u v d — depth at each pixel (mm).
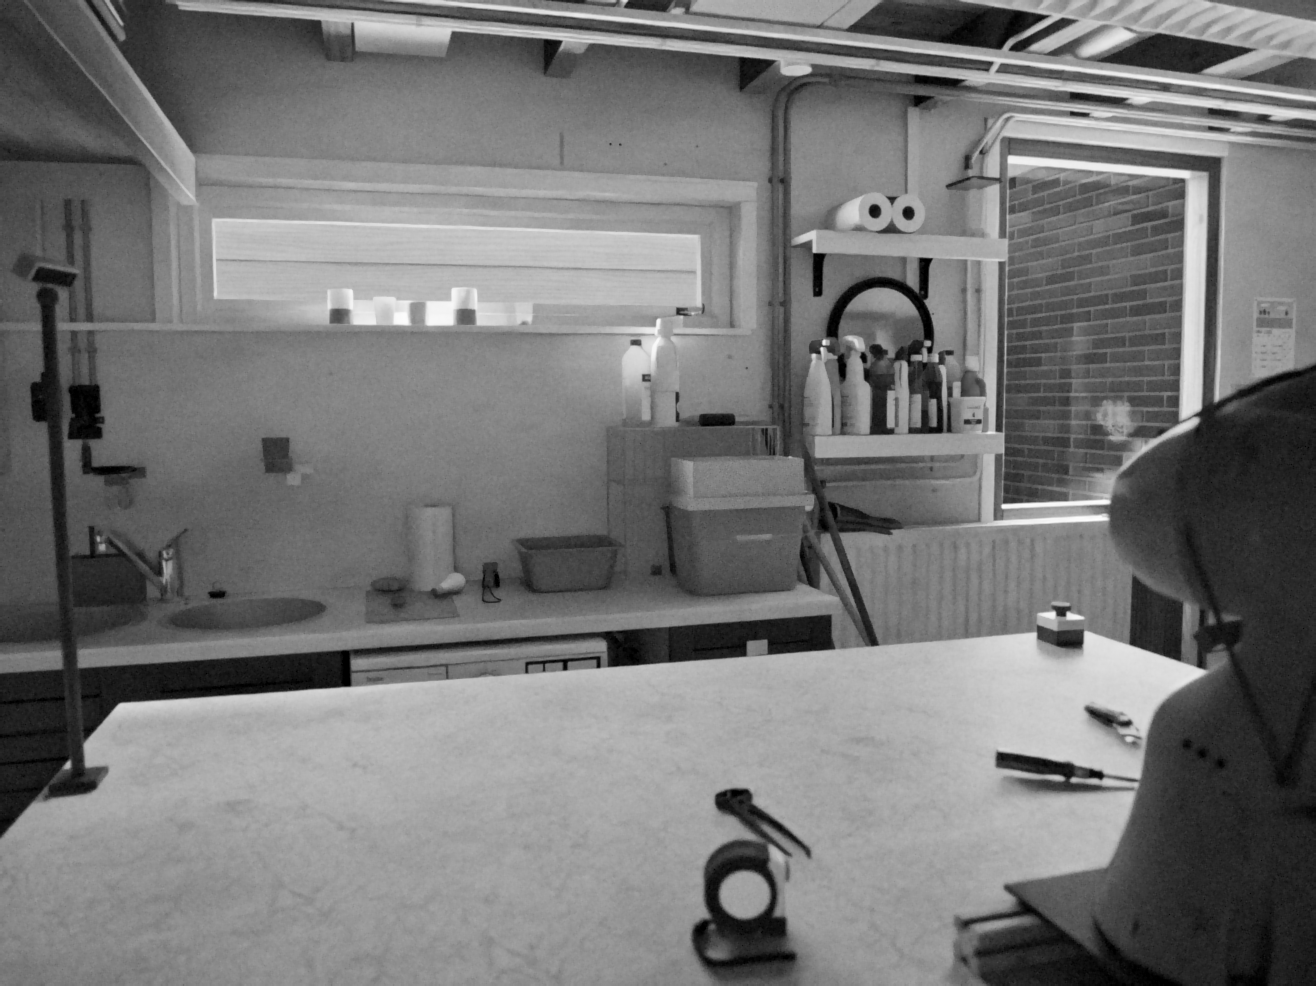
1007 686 1729
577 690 1733
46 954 893
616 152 2933
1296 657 717
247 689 2229
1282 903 724
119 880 1038
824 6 2348
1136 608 3662
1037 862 1068
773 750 1427
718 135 3015
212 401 2682
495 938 928
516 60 2830
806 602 2577
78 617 2527
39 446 2571
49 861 1079
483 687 1755
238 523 2726
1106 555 3404
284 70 2661
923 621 3229
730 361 3087
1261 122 3280
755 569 2682
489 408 2892
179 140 2370
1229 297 3610
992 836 1135
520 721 1567
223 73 2619
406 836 1150
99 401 2589
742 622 2554
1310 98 2967
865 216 2925
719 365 3078
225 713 1610
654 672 1845
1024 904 897
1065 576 3371
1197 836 768
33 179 2514
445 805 1239
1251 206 3605
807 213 3117
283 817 1202
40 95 1973
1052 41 2574
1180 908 767
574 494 2984
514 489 2933
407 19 2320
